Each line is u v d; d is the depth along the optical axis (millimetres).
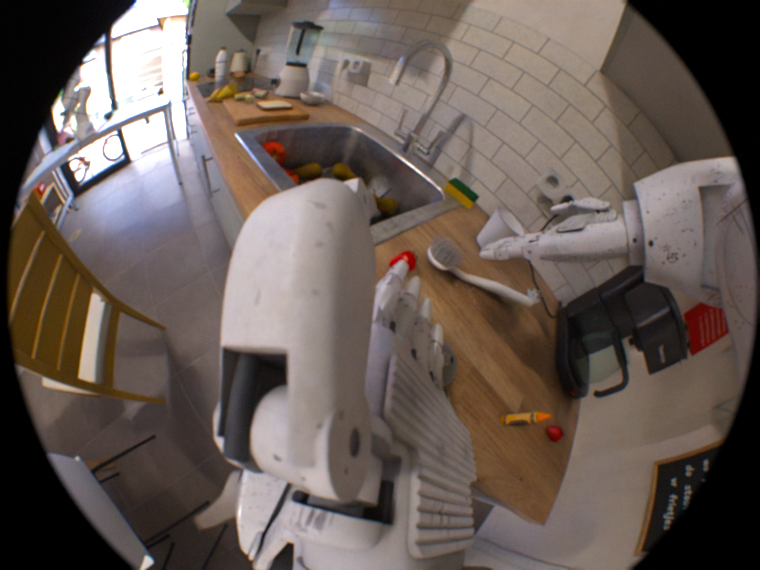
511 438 228
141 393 485
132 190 866
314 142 536
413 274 315
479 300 348
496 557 361
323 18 402
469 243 434
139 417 416
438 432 53
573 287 470
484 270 404
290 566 186
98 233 571
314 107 609
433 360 130
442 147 559
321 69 620
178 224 1003
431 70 409
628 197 242
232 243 786
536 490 182
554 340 402
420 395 57
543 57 195
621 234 80
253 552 175
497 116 393
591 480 403
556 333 423
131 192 855
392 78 288
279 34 561
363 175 667
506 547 389
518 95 316
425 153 523
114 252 645
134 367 519
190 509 301
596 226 98
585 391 304
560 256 130
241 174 289
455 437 62
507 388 273
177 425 528
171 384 611
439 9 230
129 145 977
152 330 667
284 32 538
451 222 449
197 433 565
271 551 186
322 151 589
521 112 342
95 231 551
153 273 788
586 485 403
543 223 467
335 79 622
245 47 691
